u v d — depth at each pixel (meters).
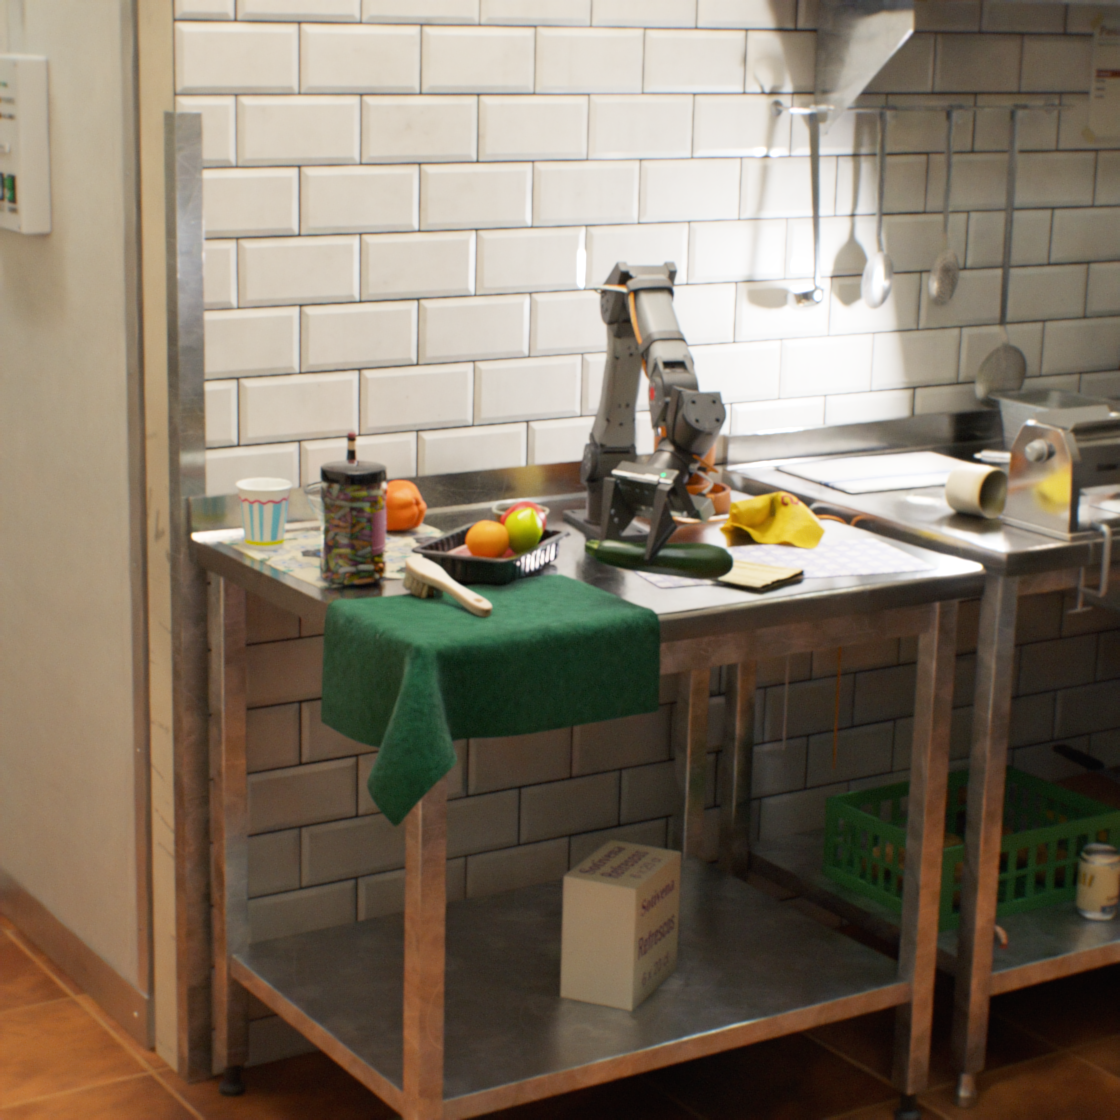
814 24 3.978
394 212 3.627
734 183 3.957
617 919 3.471
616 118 3.806
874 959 3.704
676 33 3.835
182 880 3.684
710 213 3.944
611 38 3.769
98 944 4.024
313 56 3.501
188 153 3.426
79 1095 3.707
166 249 3.479
